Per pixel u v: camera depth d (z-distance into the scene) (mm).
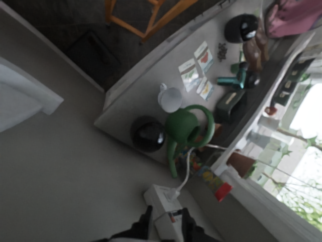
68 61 688
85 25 712
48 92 180
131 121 348
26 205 78
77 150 193
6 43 238
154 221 187
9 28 324
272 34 526
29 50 310
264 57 523
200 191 517
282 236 258
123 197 190
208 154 603
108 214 138
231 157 421
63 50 713
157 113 388
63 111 247
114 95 647
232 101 505
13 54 224
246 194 385
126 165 298
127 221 151
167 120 409
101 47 843
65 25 646
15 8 516
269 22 484
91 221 111
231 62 480
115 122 322
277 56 691
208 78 444
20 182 85
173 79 359
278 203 348
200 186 534
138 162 378
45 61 362
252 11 407
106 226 120
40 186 97
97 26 757
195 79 405
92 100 513
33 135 133
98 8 696
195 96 450
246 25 293
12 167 88
